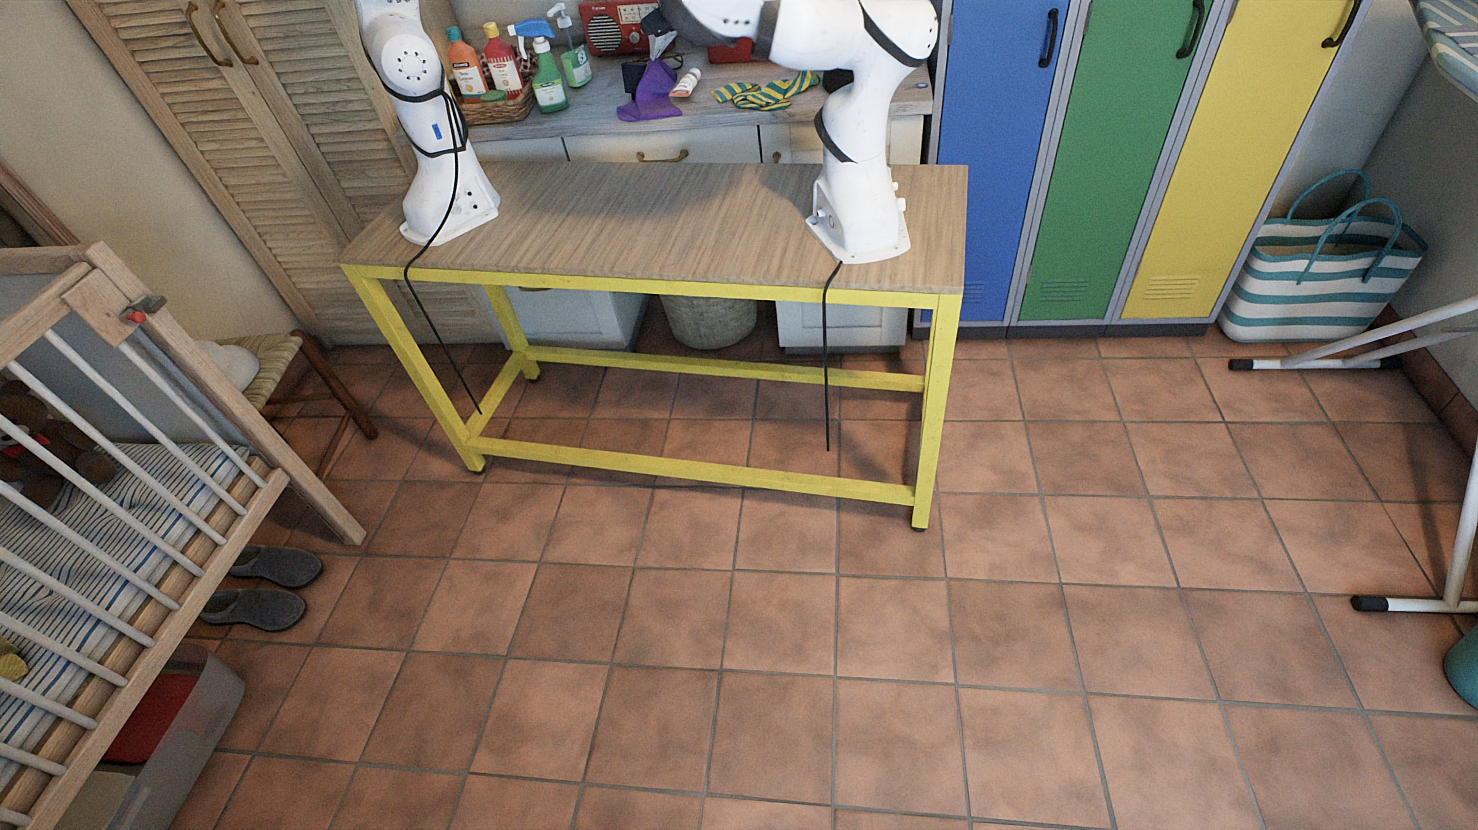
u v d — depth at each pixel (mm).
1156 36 1485
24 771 1157
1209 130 1614
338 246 2119
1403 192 1894
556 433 2083
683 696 1504
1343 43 1457
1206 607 1508
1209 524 1641
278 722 1567
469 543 1844
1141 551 1614
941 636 1530
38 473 1467
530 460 2021
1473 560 1512
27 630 1129
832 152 1213
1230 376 1940
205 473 1441
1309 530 1601
